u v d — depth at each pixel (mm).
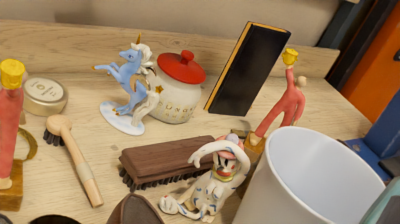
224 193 596
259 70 829
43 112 644
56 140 608
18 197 486
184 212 605
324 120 1037
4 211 494
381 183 572
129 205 501
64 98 661
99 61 786
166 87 738
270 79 1094
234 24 998
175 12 883
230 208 662
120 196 591
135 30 792
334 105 1133
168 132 750
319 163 623
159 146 634
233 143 553
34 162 573
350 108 1163
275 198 494
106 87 779
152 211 494
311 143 613
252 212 533
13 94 407
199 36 887
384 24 1191
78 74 775
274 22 1068
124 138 690
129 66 669
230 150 550
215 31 980
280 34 791
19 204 494
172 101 741
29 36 676
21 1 689
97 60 782
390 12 1169
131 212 511
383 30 1194
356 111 1164
